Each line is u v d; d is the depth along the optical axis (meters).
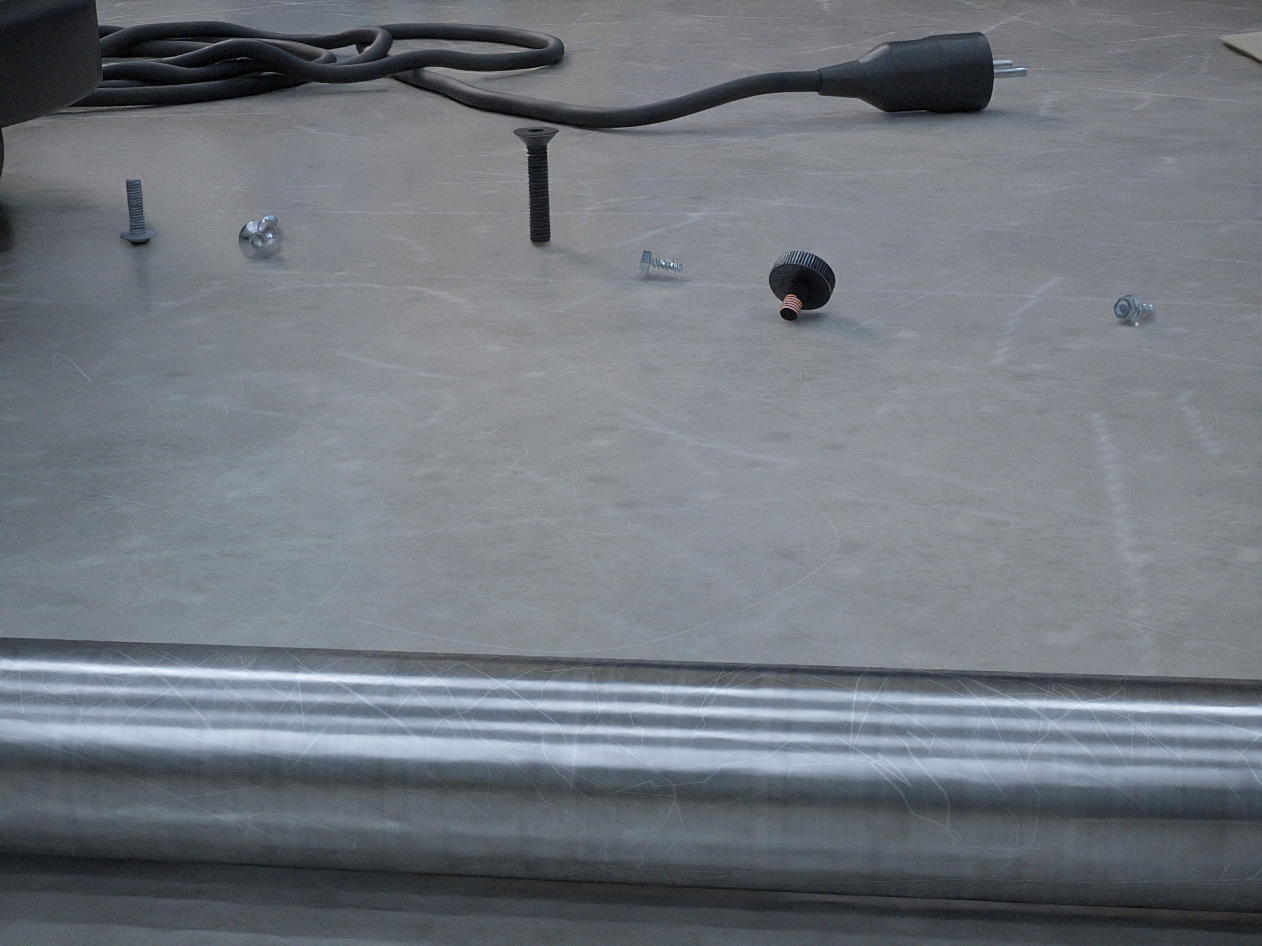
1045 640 0.421
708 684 0.317
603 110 0.992
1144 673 0.405
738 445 0.543
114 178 0.915
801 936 0.319
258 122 1.045
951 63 0.998
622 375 0.606
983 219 0.791
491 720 0.315
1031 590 0.446
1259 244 0.742
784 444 0.543
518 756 0.313
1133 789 0.300
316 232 0.799
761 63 1.193
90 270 0.750
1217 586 0.445
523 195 0.855
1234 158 0.893
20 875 0.342
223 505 0.510
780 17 1.392
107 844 0.327
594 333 0.651
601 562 0.468
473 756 0.314
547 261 0.744
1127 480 0.510
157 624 0.440
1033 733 0.305
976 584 0.450
